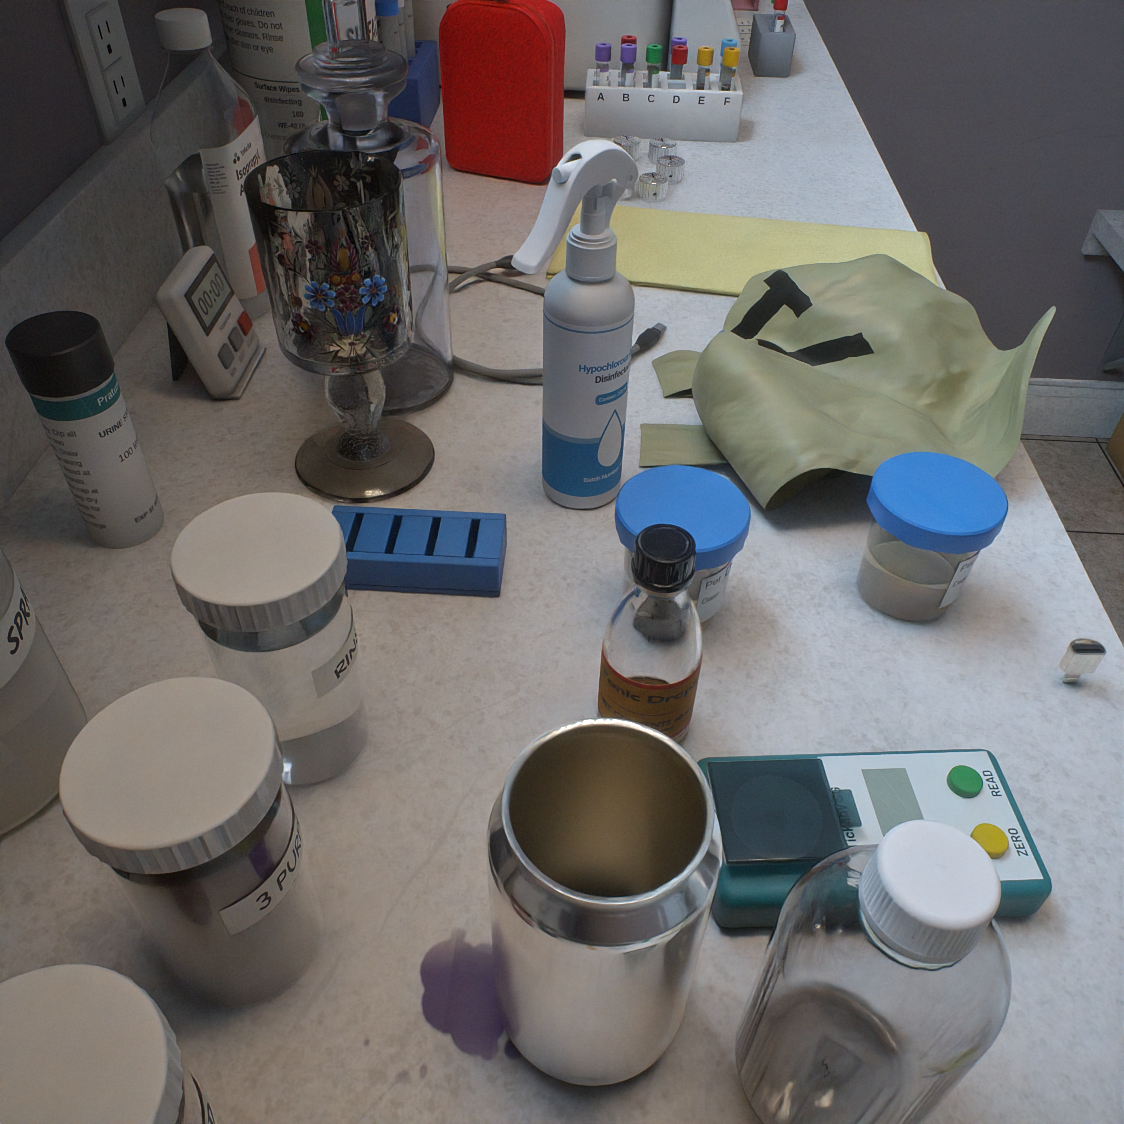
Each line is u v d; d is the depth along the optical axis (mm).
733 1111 314
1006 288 1931
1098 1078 324
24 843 379
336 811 392
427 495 540
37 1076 214
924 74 1669
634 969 252
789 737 424
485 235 780
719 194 848
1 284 513
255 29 716
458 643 460
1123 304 1941
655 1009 278
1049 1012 339
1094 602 488
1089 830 393
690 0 949
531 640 462
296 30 713
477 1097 316
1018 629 473
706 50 892
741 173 884
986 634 471
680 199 839
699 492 442
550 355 476
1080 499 1991
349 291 451
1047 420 2122
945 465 460
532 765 288
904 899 226
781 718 431
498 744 418
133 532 500
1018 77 1664
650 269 731
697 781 262
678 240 769
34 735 370
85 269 596
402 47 944
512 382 625
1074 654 433
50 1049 218
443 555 473
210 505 530
